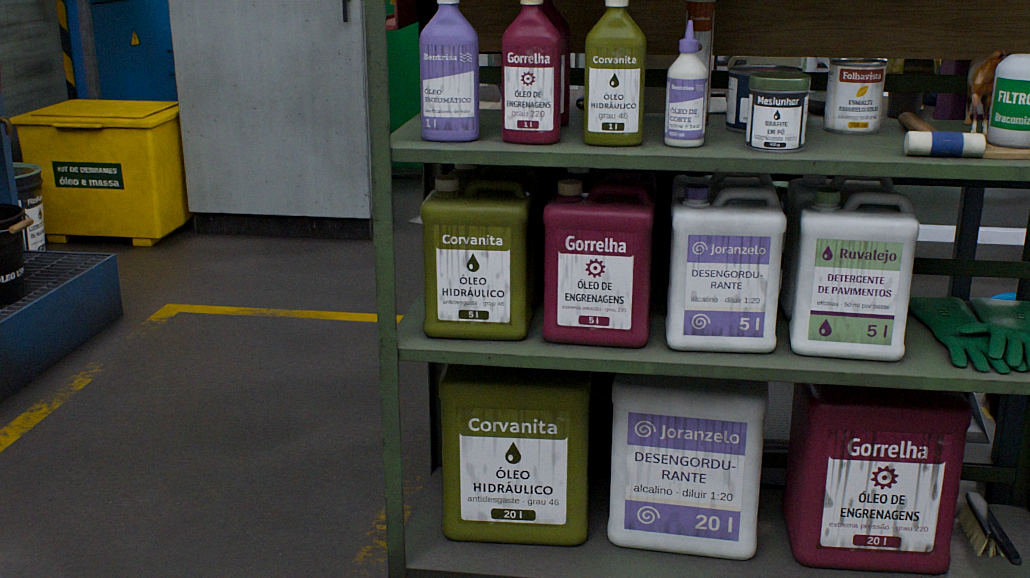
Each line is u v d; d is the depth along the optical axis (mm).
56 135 4448
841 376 1860
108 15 5187
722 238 1866
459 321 1982
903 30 2078
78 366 3357
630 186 1915
